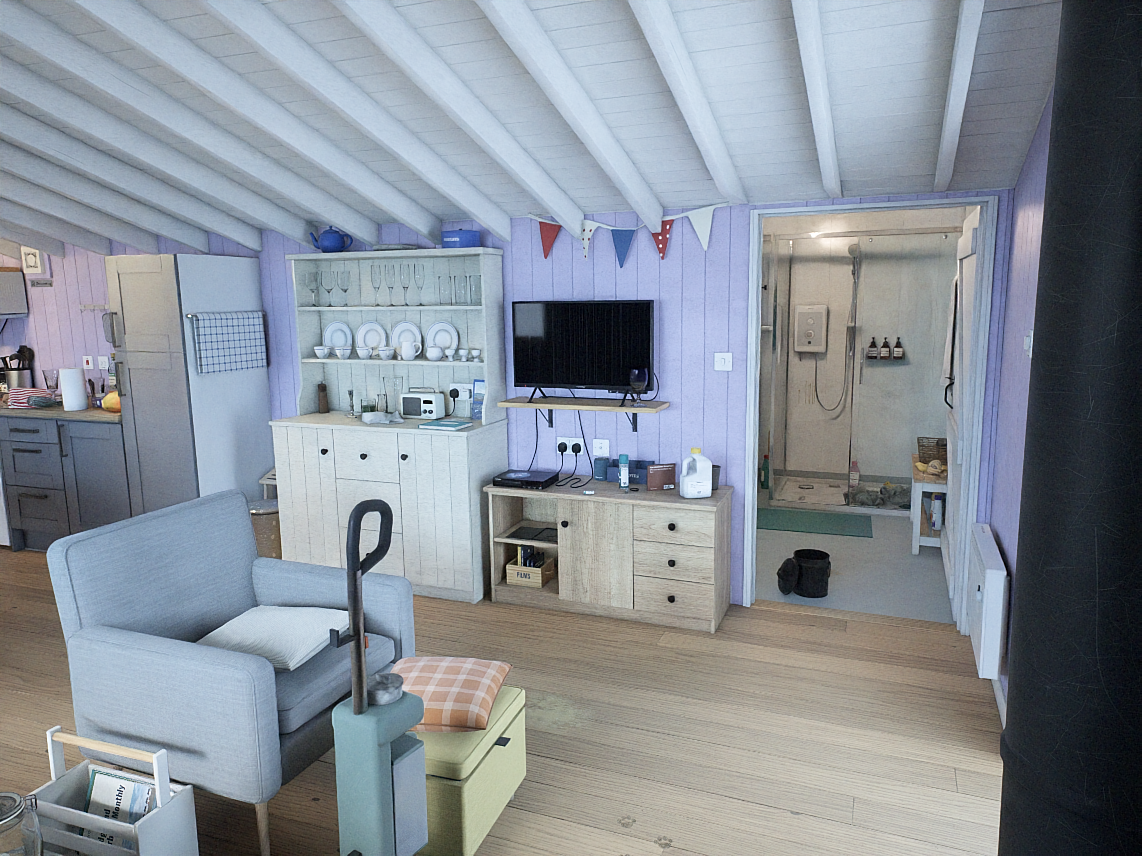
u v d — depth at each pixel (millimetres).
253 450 4732
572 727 2866
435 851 2124
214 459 4466
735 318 3745
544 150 3289
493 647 3521
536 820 2370
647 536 3650
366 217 4283
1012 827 634
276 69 2852
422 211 4057
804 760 2649
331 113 3142
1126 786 564
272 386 4819
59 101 3140
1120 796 567
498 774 2276
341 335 4534
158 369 4335
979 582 2939
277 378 4796
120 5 2480
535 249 4061
